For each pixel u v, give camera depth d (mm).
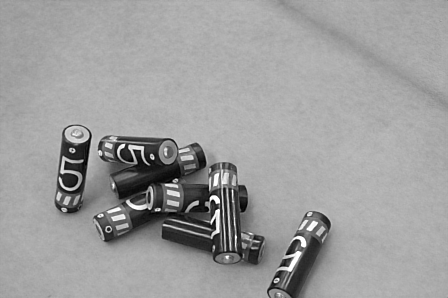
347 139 544
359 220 508
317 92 566
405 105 560
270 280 485
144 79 573
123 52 587
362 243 499
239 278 486
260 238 484
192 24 602
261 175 527
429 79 573
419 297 479
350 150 538
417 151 538
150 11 610
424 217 510
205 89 568
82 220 508
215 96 564
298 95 565
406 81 572
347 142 542
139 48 589
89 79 573
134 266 490
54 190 521
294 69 578
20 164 532
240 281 485
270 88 568
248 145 541
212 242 473
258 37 595
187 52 587
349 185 523
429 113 556
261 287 483
